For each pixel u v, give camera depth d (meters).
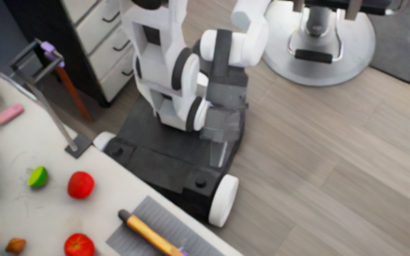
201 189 1.841
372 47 2.377
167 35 1.347
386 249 1.947
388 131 2.184
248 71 2.335
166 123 1.903
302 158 2.129
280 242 1.964
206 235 1.106
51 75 2.335
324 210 2.022
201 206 1.848
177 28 1.354
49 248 1.095
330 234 1.977
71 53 1.878
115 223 1.120
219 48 1.009
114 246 1.093
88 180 1.113
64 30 1.733
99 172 1.177
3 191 1.157
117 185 1.162
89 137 2.184
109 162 1.189
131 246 1.093
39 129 1.231
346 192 2.057
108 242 1.097
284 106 2.247
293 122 2.209
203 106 1.863
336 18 2.210
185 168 1.903
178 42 1.488
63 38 1.800
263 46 1.080
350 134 2.179
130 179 1.168
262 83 2.304
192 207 1.899
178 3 1.279
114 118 2.226
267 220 2.005
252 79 2.315
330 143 2.160
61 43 1.853
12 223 1.122
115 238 1.101
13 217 1.129
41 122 1.240
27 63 2.263
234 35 1.048
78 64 1.931
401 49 2.375
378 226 1.990
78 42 1.771
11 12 1.894
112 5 1.811
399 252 1.942
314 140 2.167
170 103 1.820
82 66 1.924
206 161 1.940
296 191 2.061
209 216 1.869
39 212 1.133
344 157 2.129
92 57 1.863
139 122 2.021
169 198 1.910
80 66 1.937
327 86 2.294
